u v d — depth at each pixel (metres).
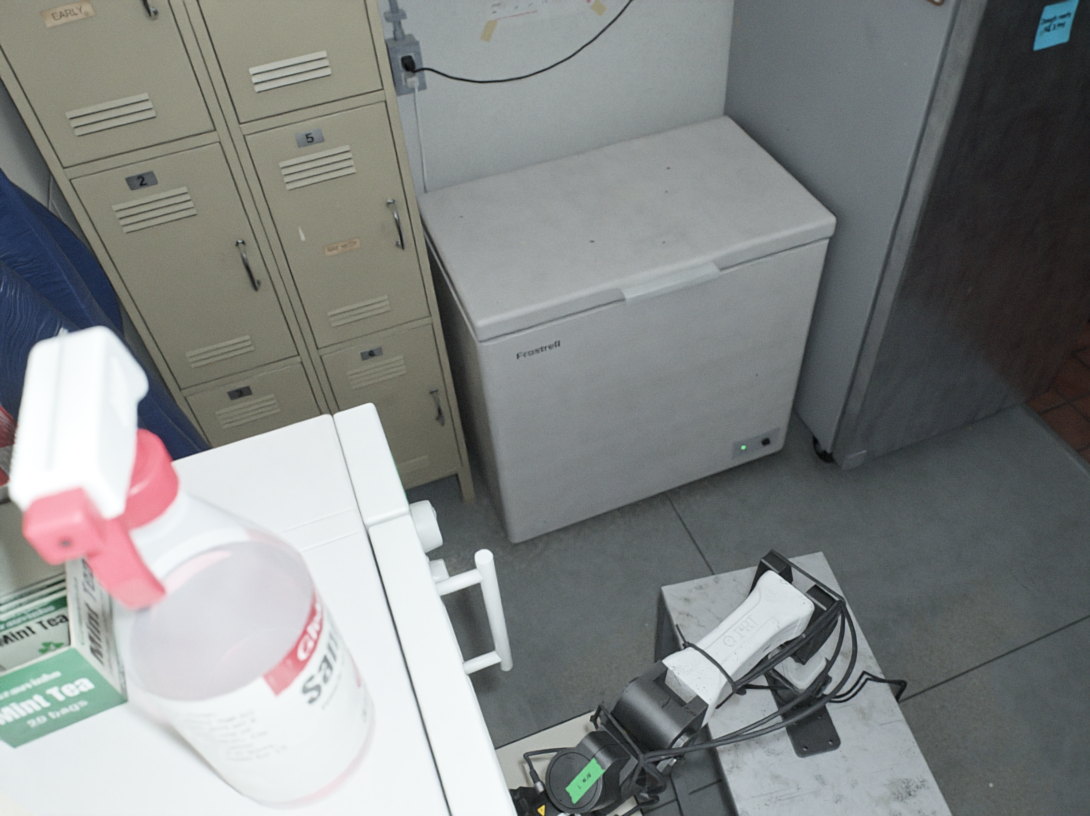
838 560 2.309
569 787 0.782
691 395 2.192
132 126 1.453
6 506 0.523
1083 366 2.721
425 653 0.508
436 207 2.049
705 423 2.300
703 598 1.454
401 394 2.115
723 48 2.236
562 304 1.809
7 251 1.056
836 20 1.764
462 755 0.466
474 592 2.315
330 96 1.543
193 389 1.879
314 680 0.384
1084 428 2.554
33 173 1.458
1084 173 1.805
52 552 0.238
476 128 2.143
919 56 1.574
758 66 2.096
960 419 2.362
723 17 2.173
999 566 2.264
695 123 2.234
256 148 1.559
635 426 2.198
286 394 1.984
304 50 1.471
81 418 0.255
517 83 2.098
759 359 2.191
